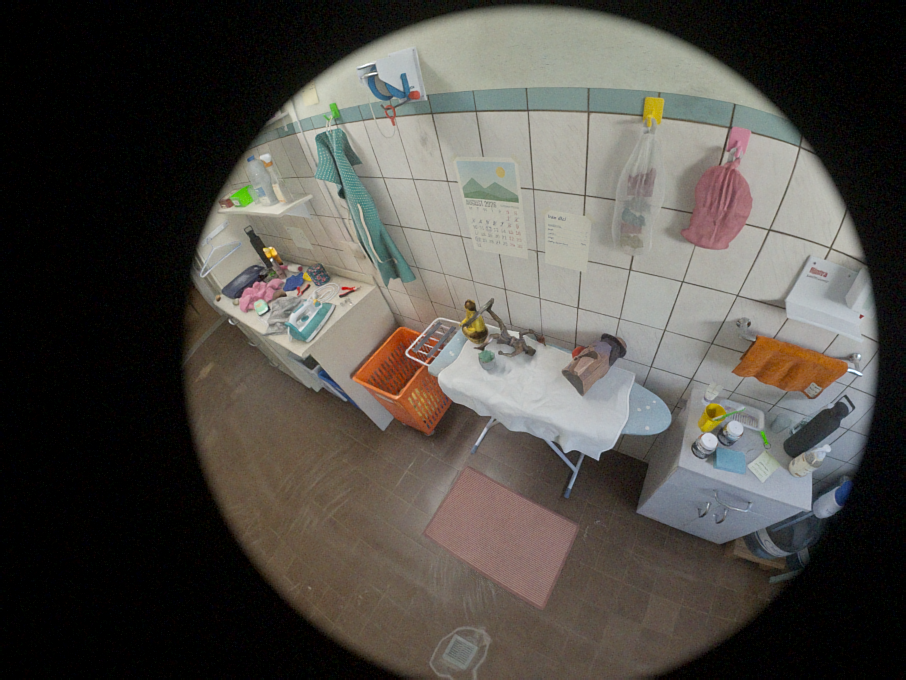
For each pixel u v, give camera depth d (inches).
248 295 63.91
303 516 66.16
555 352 49.11
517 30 22.31
